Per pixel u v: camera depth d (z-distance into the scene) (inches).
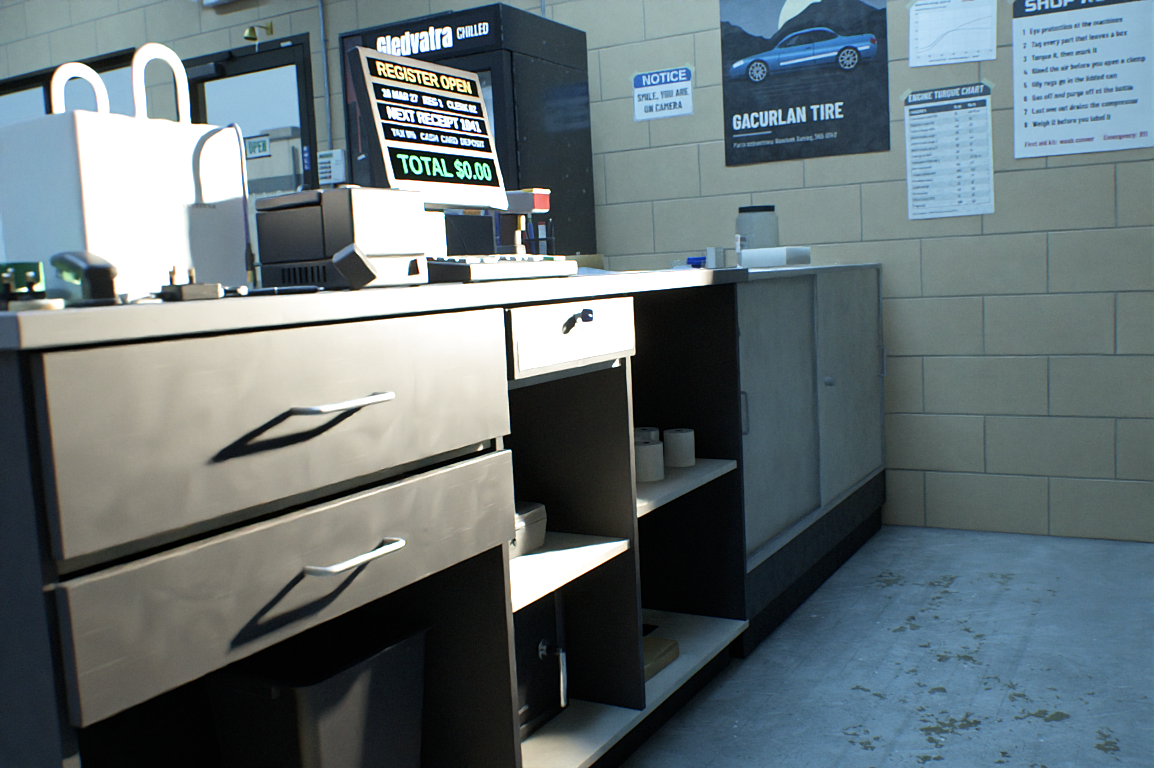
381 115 68.03
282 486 46.71
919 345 143.84
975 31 135.54
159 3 209.29
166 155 48.92
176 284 46.67
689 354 98.85
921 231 141.95
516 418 82.72
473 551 59.39
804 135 148.22
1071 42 130.17
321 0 187.97
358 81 67.56
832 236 148.03
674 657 90.22
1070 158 131.87
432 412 56.05
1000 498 140.86
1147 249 128.79
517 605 65.67
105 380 38.91
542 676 78.18
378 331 52.23
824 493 123.04
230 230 52.31
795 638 105.83
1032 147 133.78
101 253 46.00
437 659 67.04
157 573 40.97
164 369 41.20
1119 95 128.25
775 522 110.70
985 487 141.67
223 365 43.76
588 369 73.28
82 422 38.10
